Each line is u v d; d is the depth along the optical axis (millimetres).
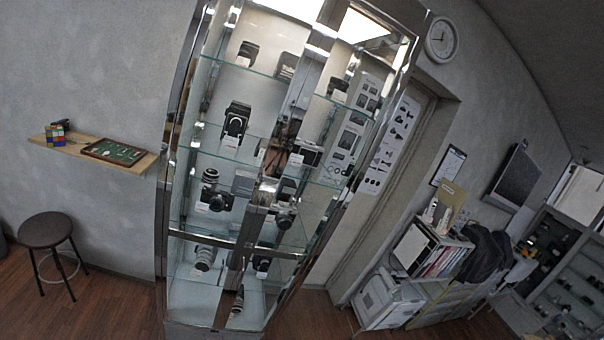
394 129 1394
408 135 1434
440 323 1878
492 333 1854
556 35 662
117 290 1136
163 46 744
